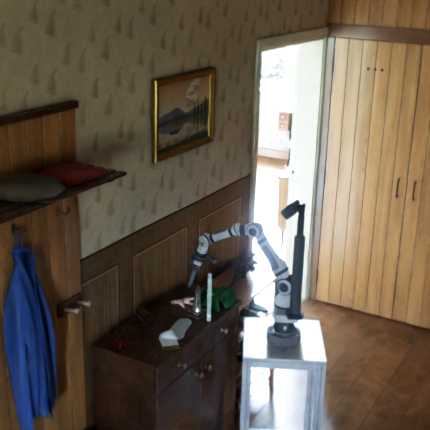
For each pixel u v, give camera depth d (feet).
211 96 12.753
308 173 18.079
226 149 13.733
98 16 9.823
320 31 16.546
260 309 14.438
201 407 11.982
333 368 15.981
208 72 12.483
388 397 14.979
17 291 9.048
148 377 10.608
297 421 14.116
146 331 11.397
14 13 8.506
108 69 10.216
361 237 17.972
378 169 17.278
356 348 16.832
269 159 32.374
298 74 17.541
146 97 11.145
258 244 11.371
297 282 10.994
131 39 10.552
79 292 10.475
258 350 11.380
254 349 11.405
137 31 10.642
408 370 15.990
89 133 10.107
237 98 13.746
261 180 29.293
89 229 10.503
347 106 17.241
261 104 32.348
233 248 14.778
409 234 17.328
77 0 9.404
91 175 9.097
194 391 11.650
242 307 13.070
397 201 17.256
